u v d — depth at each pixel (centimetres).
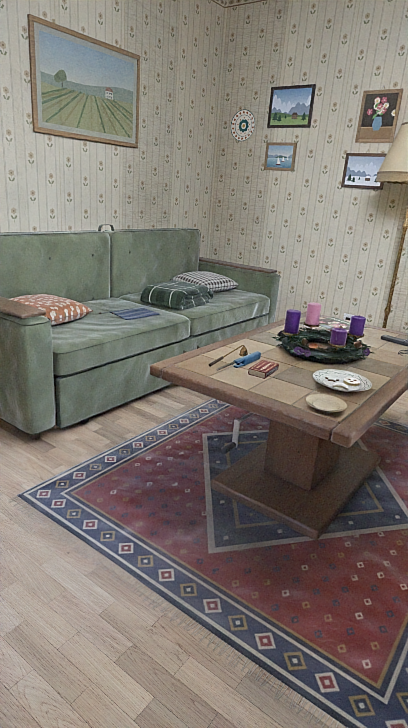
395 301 345.5
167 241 356.3
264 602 144.9
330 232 362.3
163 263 359.4
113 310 289.4
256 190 390.9
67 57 277.0
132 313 280.1
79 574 150.8
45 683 117.8
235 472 202.3
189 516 180.2
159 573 152.8
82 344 225.7
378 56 316.1
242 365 168.3
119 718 111.4
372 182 335.3
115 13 296.6
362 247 350.6
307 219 370.7
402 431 260.2
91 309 287.3
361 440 247.1
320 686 121.5
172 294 298.1
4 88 254.9
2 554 156.5
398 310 345.7
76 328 248.5
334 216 357.7
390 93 316.1
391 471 220.6
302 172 364.5
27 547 160.2
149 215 364.9
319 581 154.4
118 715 112.0
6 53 251.2
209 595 145.9
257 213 395.2
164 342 271.8
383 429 260.8
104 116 307.5
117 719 111.1
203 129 388.5
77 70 284.2
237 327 334.4
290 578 154.7
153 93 337.1
